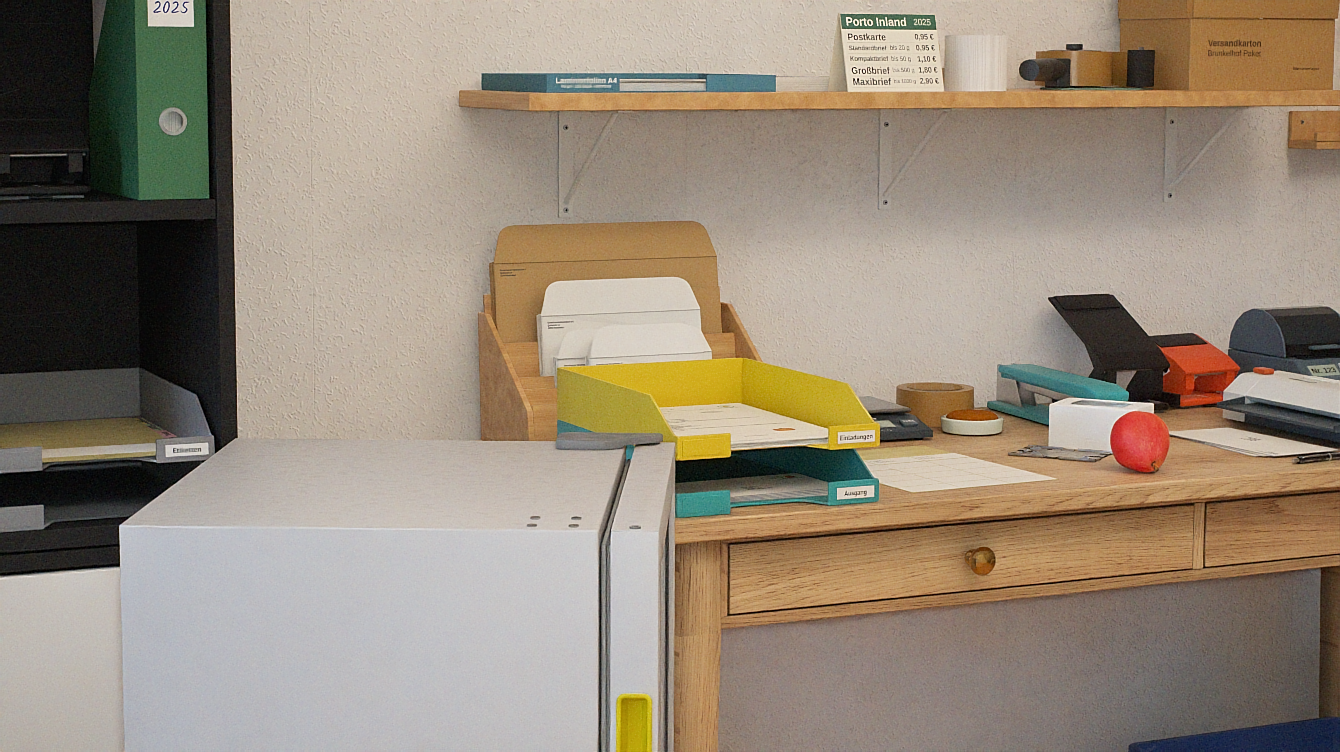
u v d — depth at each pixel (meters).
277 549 2.097
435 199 3.296
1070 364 3.746
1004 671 3.759
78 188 2.766
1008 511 2.941
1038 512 2.959
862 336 3.590
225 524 2.104
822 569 2.888
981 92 3.337
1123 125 3.737
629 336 3.254
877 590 2.922
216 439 2.816
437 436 3.335
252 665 2.110
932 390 3.472
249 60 3.171
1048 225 3.701
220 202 2.766
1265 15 3.556
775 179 3.503
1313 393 3.389
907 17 3.326
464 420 3.349
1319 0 3.588
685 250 3.412
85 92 3.072
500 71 3.314
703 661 2.821
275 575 2.100
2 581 2.712
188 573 2.102
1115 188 3.744
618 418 2.911
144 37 2.722
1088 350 3.587
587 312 3.307
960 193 3.632
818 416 3.001
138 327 3.133
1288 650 3.982
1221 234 3.835
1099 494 2.992
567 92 3.098
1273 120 3.852
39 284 3.075
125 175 2.793
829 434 2.847
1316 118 3.873
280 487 2.284
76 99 3.069
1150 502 3.026
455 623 2.100
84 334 3.105
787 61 3.490
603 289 3.323
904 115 3.578
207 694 2.114
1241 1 3.535
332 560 2.096
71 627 2.750
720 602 2.821
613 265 3.366
